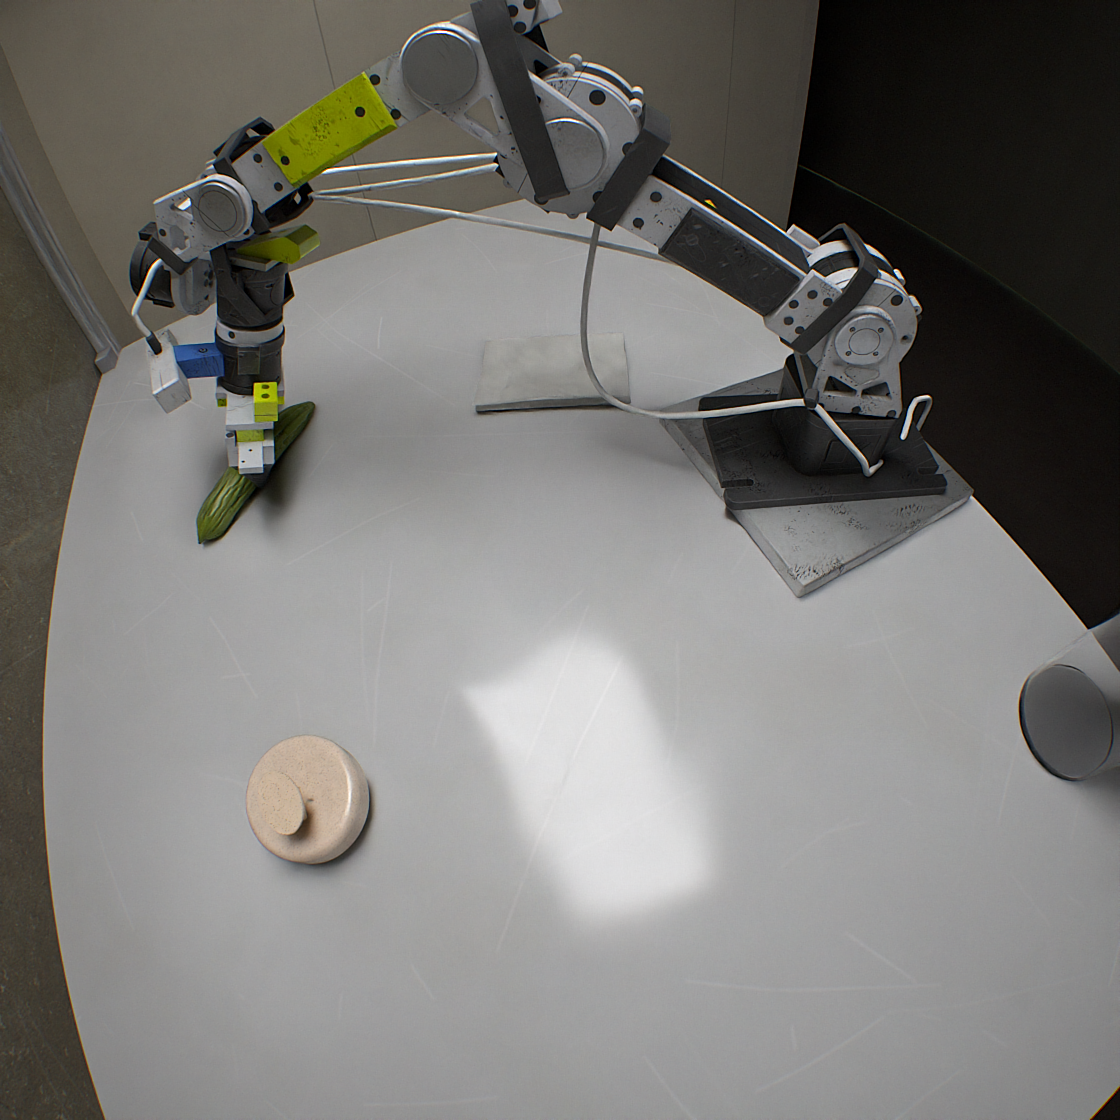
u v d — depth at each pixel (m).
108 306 1.074
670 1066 0.249
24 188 0.451
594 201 0.303
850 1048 0.244
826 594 0.426
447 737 0.376
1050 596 0.410
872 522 0.442
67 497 0.530
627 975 0.284
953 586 0.423
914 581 0.428
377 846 0.332
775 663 0.396
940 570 0.433
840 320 0.341
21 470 0.447
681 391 0.566
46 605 0.437
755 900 0.305
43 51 0.603
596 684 0.395
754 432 0.491
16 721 0.338
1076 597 1.241
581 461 0.515
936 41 1.757
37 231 0.501
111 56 0.718
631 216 0.309
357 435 0.552
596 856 0.327
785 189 1.925
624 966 0.287
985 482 1.480
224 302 0.375
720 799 0.344
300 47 0.950
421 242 0.804
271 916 0.301
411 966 0.288
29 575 0.422
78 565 0.475
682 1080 0.244
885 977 0.267
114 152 0.890
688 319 0.641
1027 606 0.407
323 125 0.260
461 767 0.363
